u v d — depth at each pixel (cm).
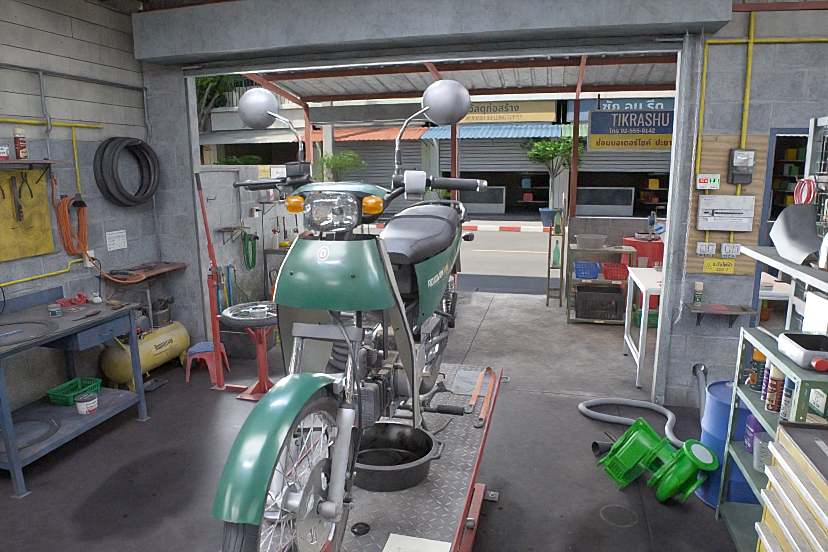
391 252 181.2
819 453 156.4
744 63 340.3
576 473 308.7
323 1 362.6
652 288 407.7
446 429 214.6
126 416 381.6
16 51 337.3
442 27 347.2
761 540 181.0
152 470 312.3
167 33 395.5
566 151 1364.6
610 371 463.5
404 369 159.0
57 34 366.4
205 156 1882.1
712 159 355.0
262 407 106.9
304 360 159.1
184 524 264.0
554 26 330.8
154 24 396.7
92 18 394.7
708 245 362.7
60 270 379.0
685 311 379.4
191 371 468.9
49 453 328.8
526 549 246.4
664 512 270.9
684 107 349.8
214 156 1873.4
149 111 453.6
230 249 589.1
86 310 347.1
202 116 1847.4
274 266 685.9
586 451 332.7
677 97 356.1
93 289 409.0
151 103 451.6
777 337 222.5
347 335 130.3
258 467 97.3
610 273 618.0
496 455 329.8
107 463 318.9
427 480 179.2
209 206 549.2
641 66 582.7
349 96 737.0
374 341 166.1
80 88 388.8
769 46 334.7
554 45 364.3
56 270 375.7
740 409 256.3
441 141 1681.7
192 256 464.7
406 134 1605.7
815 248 210.7
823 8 323.1
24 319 325.7
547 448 337.2
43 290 365.4
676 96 359.2
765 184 351.1
